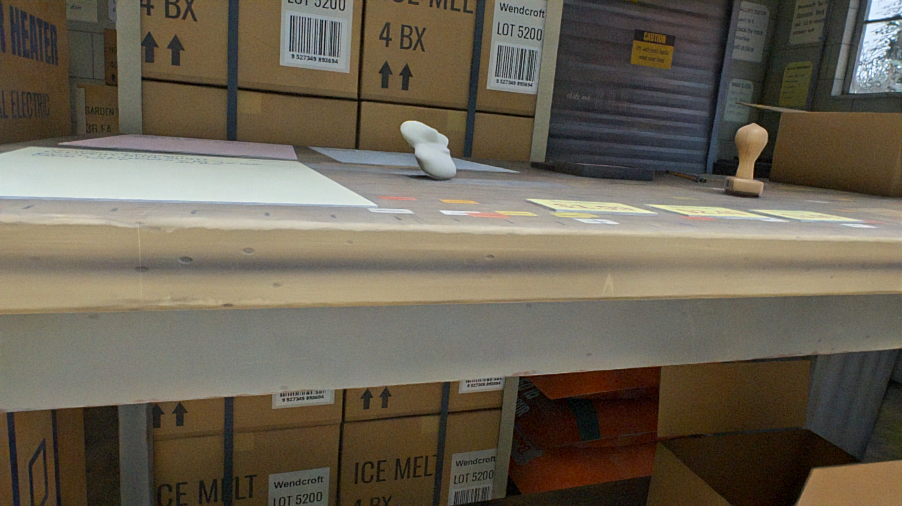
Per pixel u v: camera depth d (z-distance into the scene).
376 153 0.828
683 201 0.498
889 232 0.397
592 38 3.329
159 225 0.227
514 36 0.995
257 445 1.001
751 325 0.401
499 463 1.173
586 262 0.296
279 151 0.683
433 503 1.141
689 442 1.016
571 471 1.307
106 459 1.490
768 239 0.335
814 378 1.299
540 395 1.375
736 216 0.398
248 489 1.011
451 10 0.950
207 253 0.234
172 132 0.854
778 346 0.415
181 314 0.274
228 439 0.976
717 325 0.390
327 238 0.249
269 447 1.009
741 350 0.403
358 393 1.044
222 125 0.874
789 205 0.555
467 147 1.006
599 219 0.333
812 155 1.008
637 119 3.533
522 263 0.284
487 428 1.150
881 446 1.916
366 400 1.052
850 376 1.462
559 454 1.344
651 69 3.496
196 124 0.862
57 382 0.263
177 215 0.234
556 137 3.367
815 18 3.511
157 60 0.826
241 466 0.999
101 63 2.592
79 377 0.265
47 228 0.214
